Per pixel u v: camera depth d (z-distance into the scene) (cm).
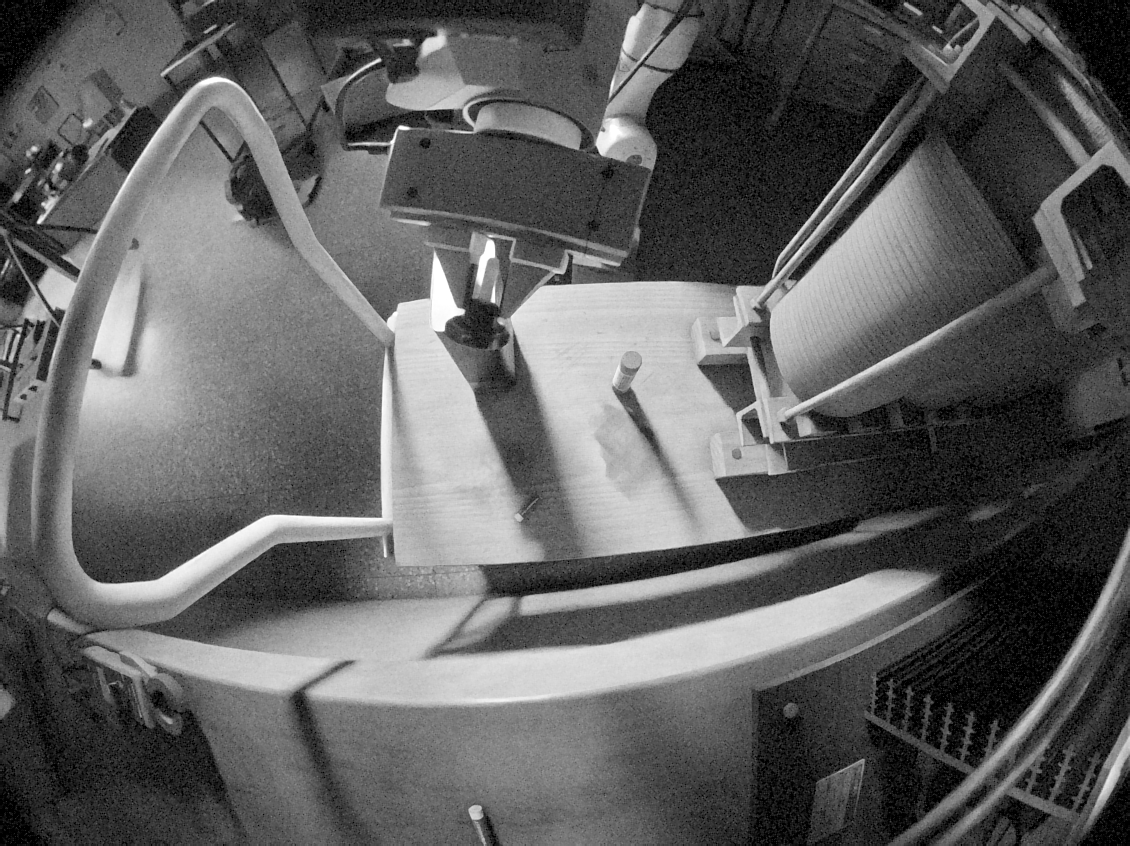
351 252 128.2
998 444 114.0
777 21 101.0
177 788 19.7
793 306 31.7
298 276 126.7
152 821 17.2
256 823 20.0
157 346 122.9
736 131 143.6
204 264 130.8
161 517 108.1
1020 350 18.3
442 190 17.0
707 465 52.3
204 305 126.0
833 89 110.8
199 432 114.8
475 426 53.3
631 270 79.7
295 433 114.6
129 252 138.1
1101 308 5.6
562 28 5.9
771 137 144.0
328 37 5.5
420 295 123.7
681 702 23.9
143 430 115.1
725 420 53.5
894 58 80.3
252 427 115.1
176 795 19.4
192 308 126.0
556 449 52.7
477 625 70.9
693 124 143.4
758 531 50.5
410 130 15.7
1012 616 16.2
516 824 21.7
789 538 108.3
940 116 11.3
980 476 111.2
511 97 13.5
